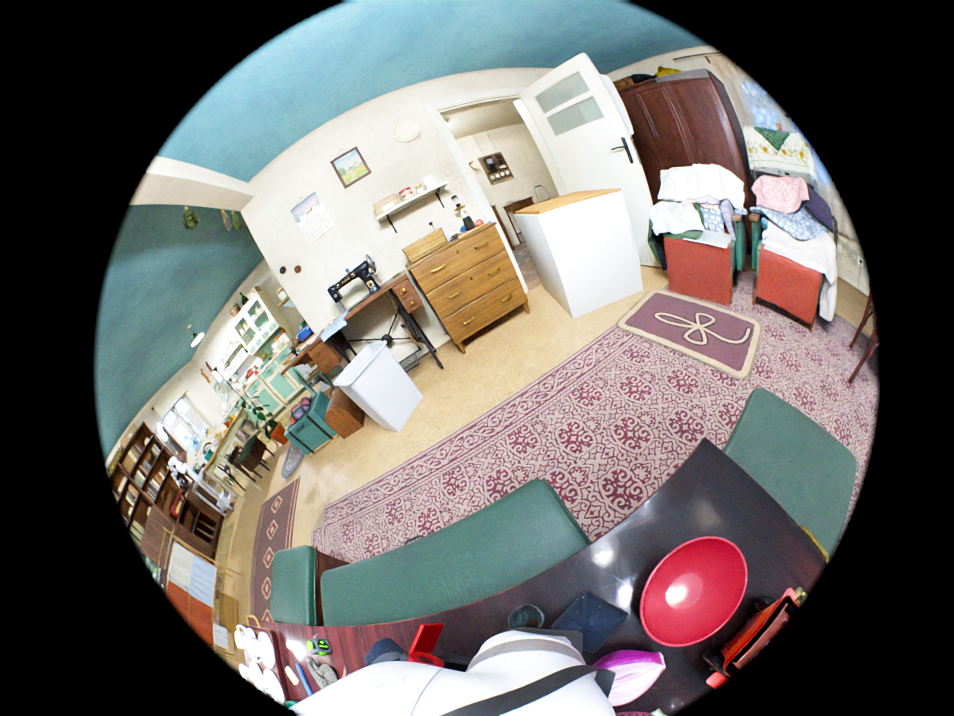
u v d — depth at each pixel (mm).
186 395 2134
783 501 149
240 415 2042
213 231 942
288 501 1441
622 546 201
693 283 1175
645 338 1196
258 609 547
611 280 1490
